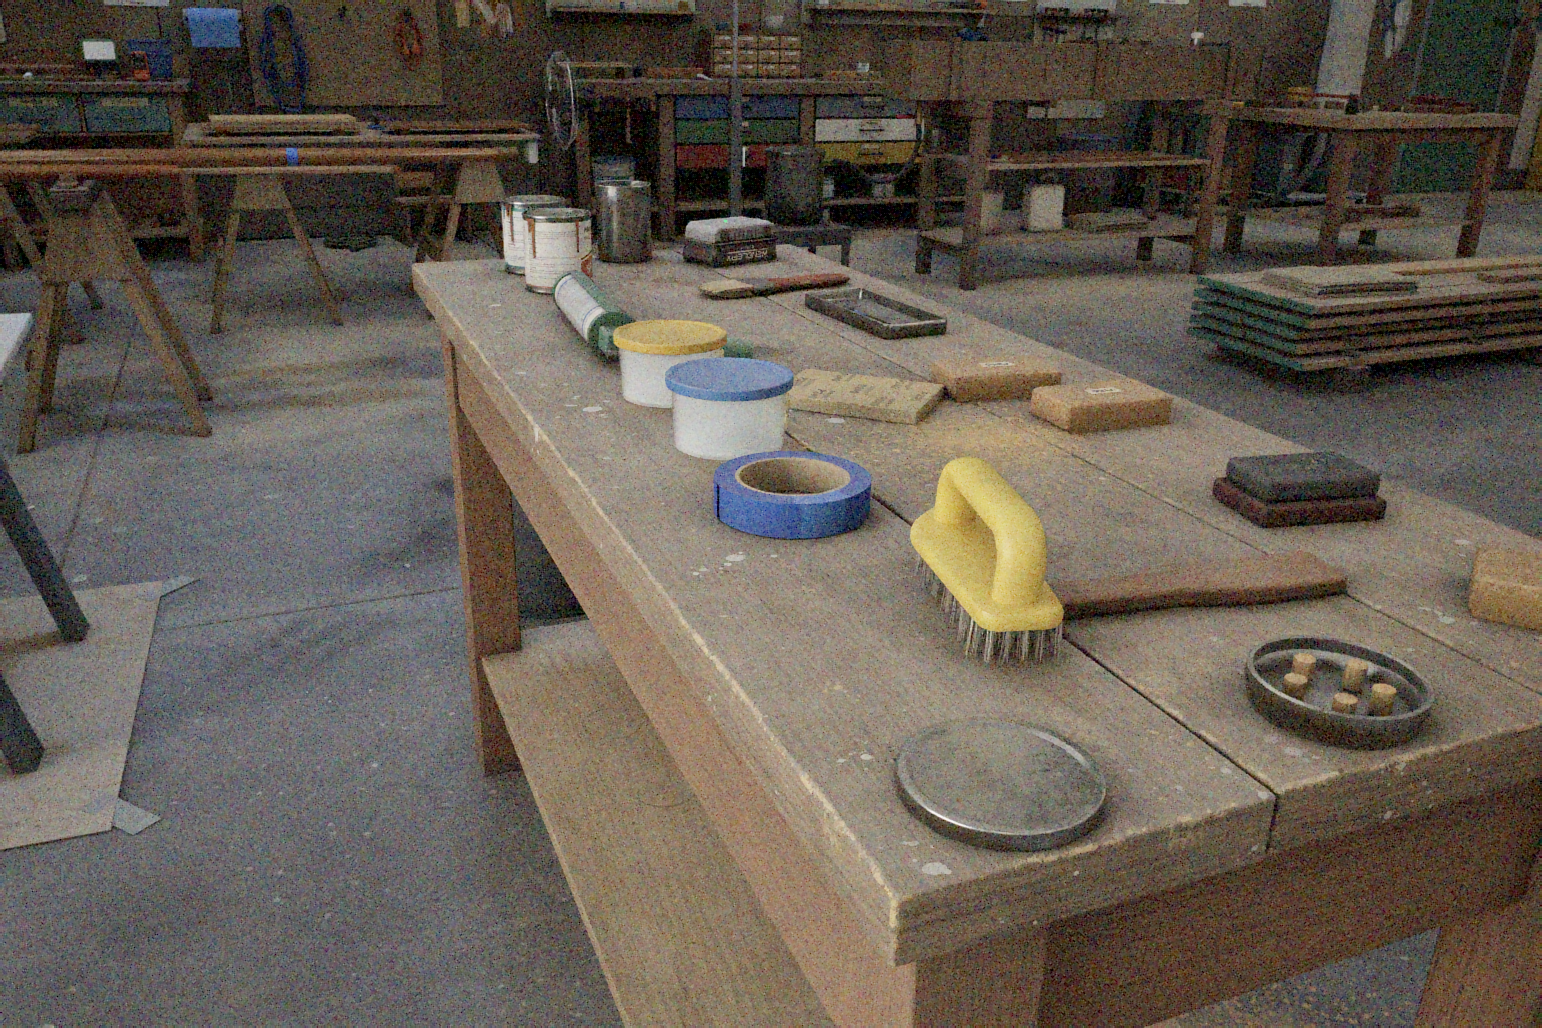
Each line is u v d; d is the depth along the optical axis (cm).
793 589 75.5
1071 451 101.6
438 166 546.3
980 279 617.3
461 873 176.8
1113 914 63.0
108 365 433.5
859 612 72.6
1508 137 1026.5
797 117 715.0
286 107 665.4
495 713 196.2
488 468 181.4
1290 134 886.7
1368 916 72.1
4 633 242.3
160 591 261.4
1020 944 57.1
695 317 146.5
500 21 696.6
